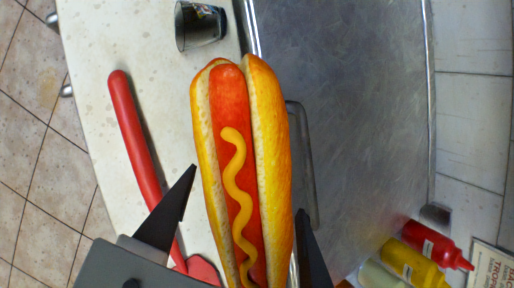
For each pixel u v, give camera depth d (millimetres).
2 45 742
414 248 580
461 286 562
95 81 272
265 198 135
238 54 353
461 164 512
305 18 344
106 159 292
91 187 1023
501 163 419
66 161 954
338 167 412
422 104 507
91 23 259
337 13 367
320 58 365
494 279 463
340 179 419
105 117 285
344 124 405
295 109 319
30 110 846
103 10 263
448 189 558
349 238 453
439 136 553
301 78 355
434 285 454
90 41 262
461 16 428
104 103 282
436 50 505
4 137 798
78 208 1003
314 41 356
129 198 312
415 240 574
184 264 344
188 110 333
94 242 75
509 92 375
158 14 296
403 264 522
